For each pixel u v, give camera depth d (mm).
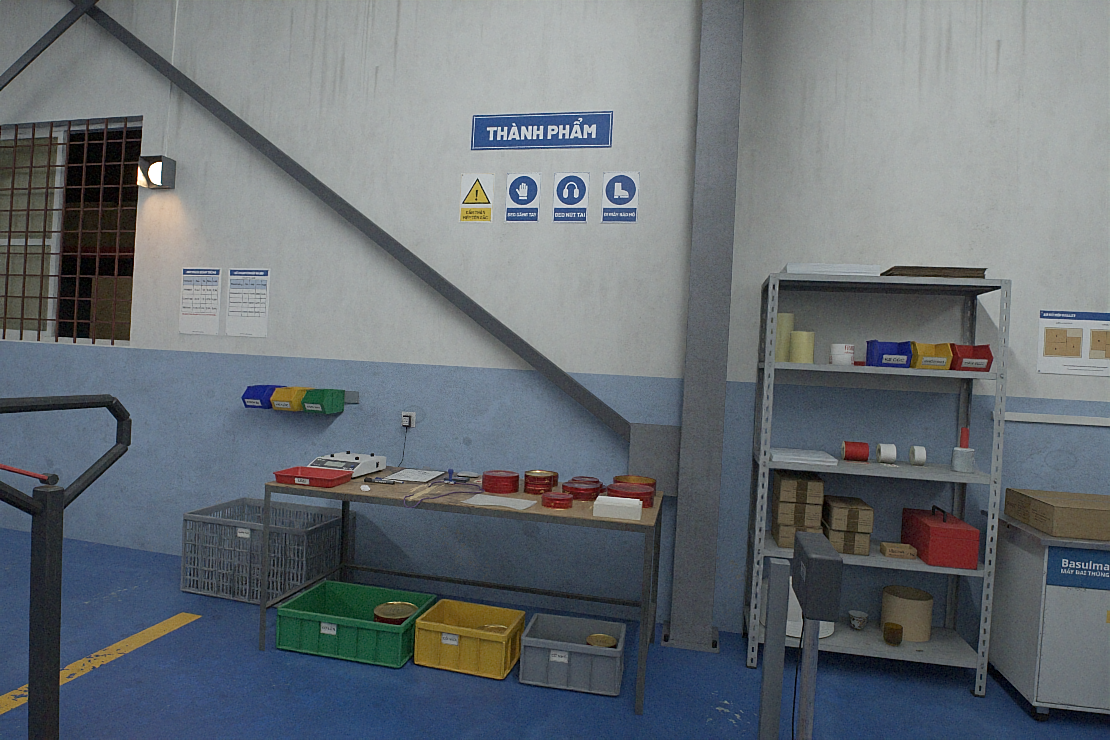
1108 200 3028
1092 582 2493
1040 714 2568
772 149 3364
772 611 2113
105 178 6635
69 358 4325
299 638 2888
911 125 3220
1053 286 3079
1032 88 3101
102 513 4258
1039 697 2530
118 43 4261
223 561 3818
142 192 4204
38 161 4528
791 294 3340
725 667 2979
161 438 4158
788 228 3345
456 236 3732
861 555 2933
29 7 4436
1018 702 2731
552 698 2627
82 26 4330
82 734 2167
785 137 3350
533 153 3638
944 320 3184
